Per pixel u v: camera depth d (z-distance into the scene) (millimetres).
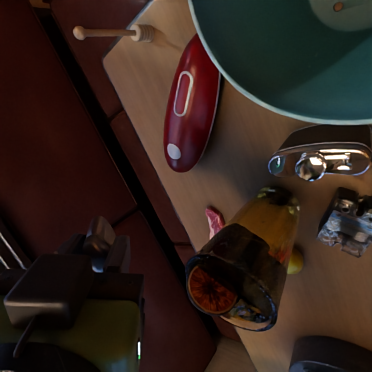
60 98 758
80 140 790
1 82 654
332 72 171
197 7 140
